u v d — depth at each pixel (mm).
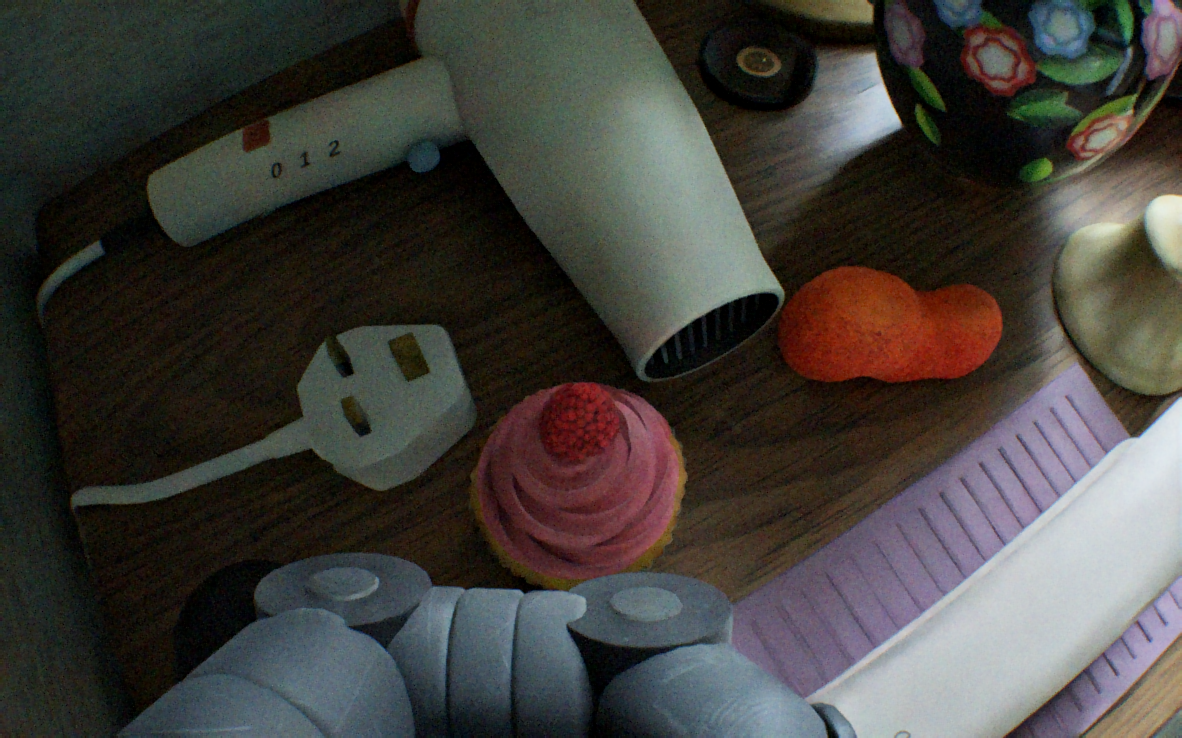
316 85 356
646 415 239
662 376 280
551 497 213
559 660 85
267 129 285
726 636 88
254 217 324
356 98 285
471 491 246
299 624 80
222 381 293
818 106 346
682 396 289
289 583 93
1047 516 244
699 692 76
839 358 262
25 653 230
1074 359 294
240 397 290
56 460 327
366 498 274
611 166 250
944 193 327
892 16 256
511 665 85
